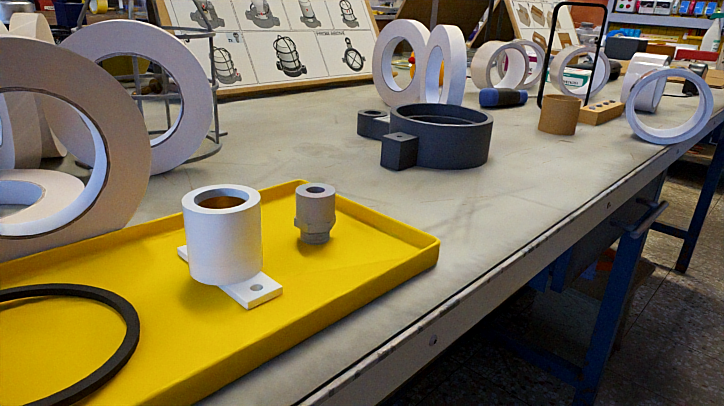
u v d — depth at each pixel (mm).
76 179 347
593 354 1068
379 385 226
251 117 623
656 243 2177
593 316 1243
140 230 292
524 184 439
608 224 684
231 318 229
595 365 1071
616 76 1160
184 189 387
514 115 717
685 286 1840
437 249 290
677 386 1338
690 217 2482
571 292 1240
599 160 523
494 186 430
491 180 445
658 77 582
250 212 241
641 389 1321
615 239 749
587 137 615
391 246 305
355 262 284
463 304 269
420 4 1353
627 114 610
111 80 257
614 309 1010
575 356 1308
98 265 267
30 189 339
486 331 1270
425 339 248
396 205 379
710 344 1518
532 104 807
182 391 178
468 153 465
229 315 232
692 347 1500
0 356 198
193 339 214
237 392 193
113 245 282
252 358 201
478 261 303
